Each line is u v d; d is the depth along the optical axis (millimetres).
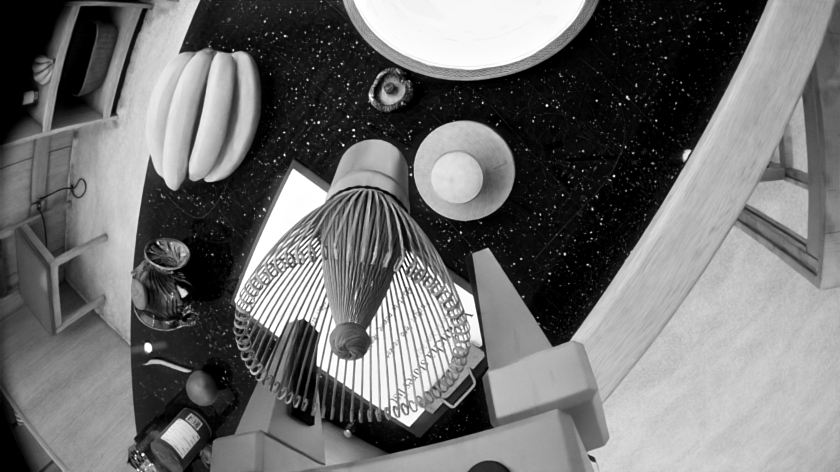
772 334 1378
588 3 353
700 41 362
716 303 1373
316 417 110
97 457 1263
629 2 361
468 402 550
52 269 1293
